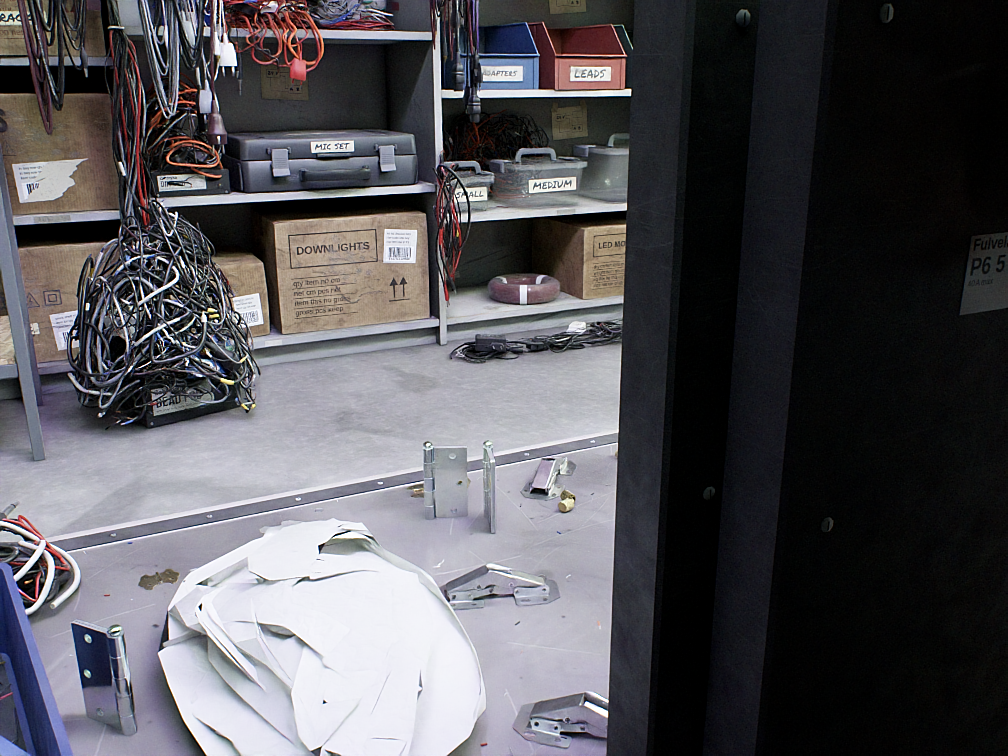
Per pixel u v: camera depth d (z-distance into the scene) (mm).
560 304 2521
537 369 2195
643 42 447
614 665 560
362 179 2187
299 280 2201
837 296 425
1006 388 500
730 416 474
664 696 529
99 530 1058
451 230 2242
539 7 2619
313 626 744
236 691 725
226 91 2313
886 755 547
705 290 461
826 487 458
